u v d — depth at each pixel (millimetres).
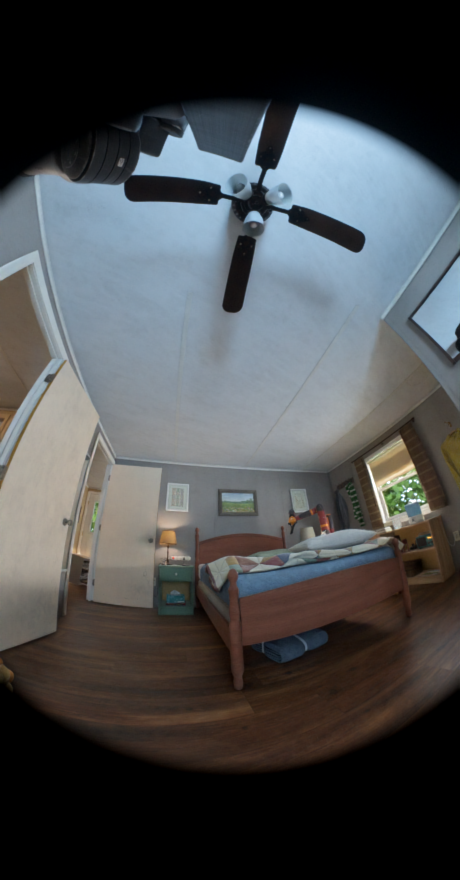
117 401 2023
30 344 1262
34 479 1003
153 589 2163
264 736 299
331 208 718
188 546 2670
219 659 906
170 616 1780
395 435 2574
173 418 2342
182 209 740
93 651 778
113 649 870
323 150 450
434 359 905
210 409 2245
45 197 478
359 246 745
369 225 758
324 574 1069
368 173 502
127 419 2299
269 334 1495
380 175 492
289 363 1746
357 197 634
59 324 1146
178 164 530
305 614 879
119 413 2193
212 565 1173
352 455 3416
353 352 1622
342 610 919
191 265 1029
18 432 914
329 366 1771
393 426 2620
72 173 113
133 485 2831
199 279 1112
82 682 466
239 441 2855
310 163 522
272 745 256
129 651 891
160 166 525
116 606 1877
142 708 409
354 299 1206
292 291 1195
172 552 2565
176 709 436
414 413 2275
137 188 507
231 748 254
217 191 579
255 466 3616
